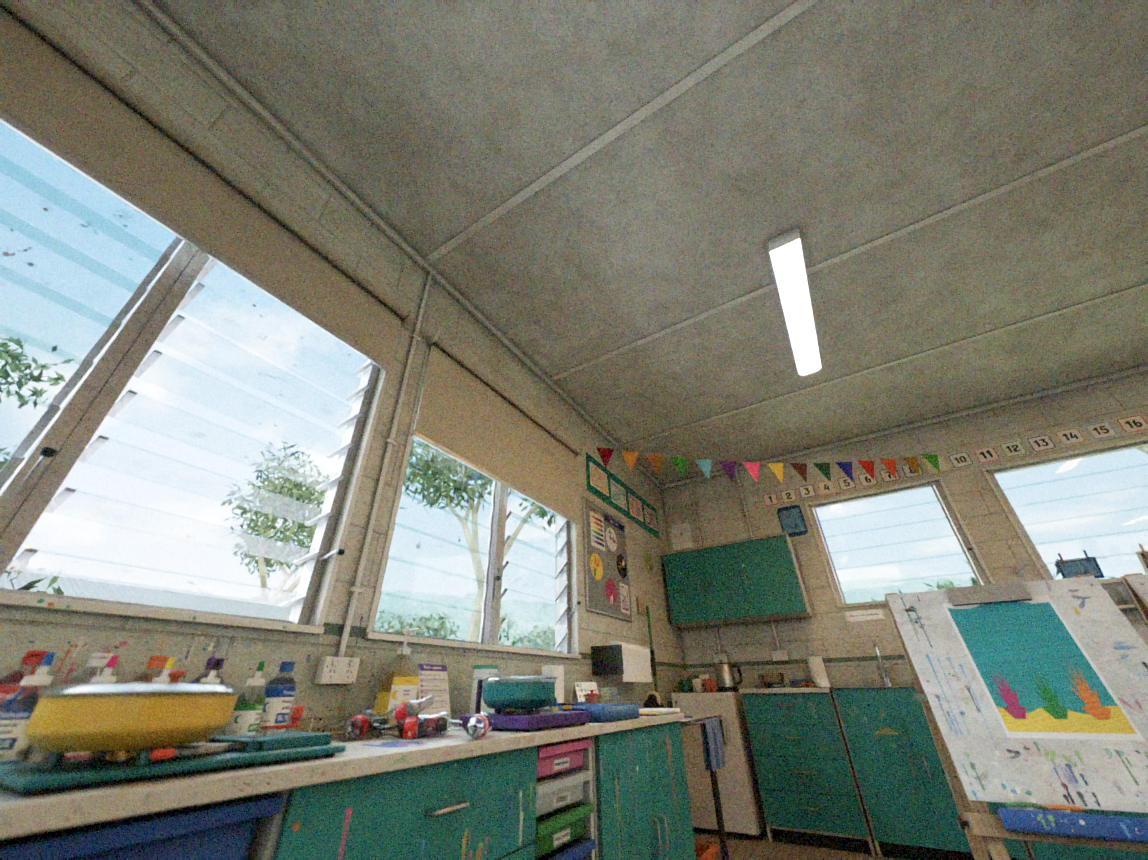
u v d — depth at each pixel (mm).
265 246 1534
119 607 978
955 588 1581
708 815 2924
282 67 1582
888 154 1872
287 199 1692
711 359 3019
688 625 3950
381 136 1783
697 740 3143
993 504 3282
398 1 1436
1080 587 1434
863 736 2689
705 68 1597
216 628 1132
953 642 1500
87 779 544
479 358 2518
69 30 1226
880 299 2573
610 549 3277
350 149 1823
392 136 1783
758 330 2781
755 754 2938
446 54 1557
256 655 1190
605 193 2001
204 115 1498
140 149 1277
